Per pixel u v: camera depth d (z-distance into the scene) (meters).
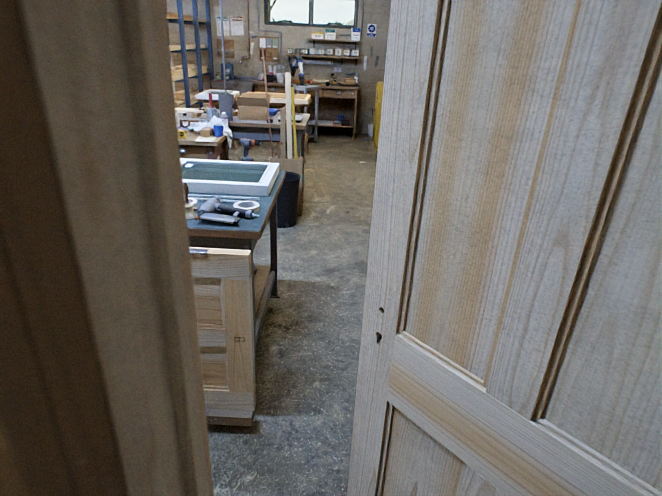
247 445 1.928
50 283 0.300
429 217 0.878
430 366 0.955
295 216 4.137
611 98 0.581
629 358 0.658
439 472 1.040
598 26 0.572
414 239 0.913
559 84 0.632
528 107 0.680
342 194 5.065
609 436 0.709
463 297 0.862
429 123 0.816
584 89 0.602
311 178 5.581
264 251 3.652
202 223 1.934
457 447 0.952
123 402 0.343
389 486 1.209
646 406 0.656
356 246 3.817
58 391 0.340
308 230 4.085
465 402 0.904
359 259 3.595
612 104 0.582
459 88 0.760
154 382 0.350
